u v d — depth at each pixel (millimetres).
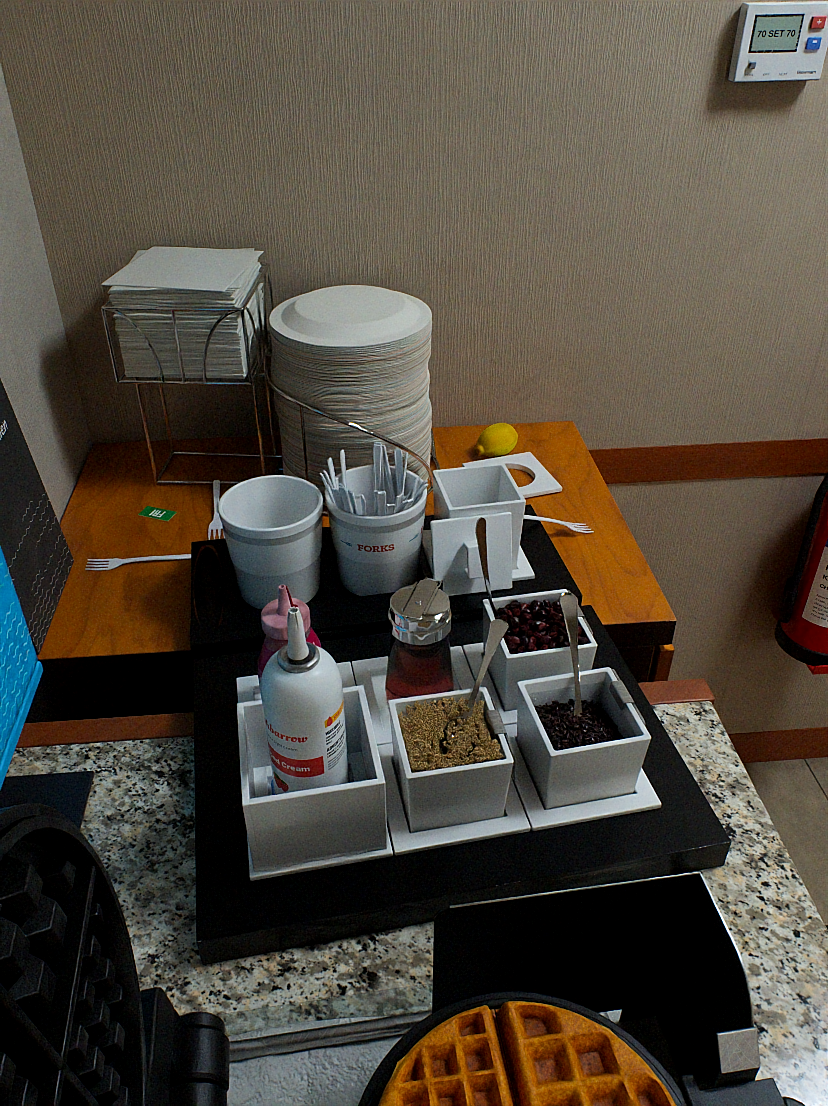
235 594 1060
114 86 1158
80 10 1107
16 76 1142
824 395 1511
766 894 767
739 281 1381
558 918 578
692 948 594
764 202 1314
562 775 769
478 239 1311
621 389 1473
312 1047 655
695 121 1241
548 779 771
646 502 1608
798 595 1625
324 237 1291
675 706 951
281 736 703
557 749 771
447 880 742
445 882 740
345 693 795
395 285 1340
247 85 1170
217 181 1235
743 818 832
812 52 1177
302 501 1070
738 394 1496
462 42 1161
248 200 1253
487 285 1352
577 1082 498
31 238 1213
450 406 1465
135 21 1118
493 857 760
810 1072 649
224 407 1432
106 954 430
